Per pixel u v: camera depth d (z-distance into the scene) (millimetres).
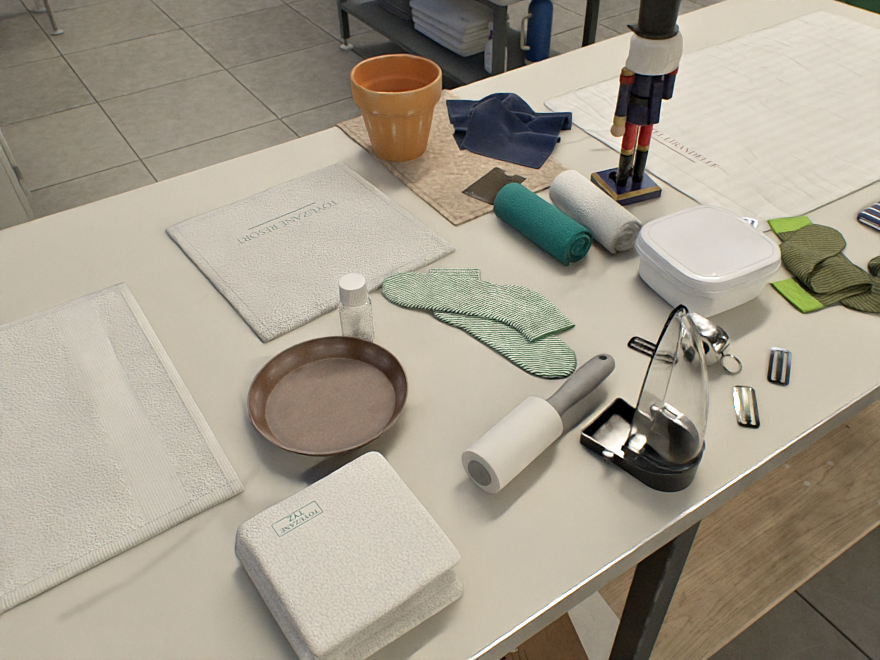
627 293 986
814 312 952
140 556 720
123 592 694
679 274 912
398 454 801
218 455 798
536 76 1460
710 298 916
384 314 965
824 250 1028
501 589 688
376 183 1193
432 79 1209
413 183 1183
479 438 765
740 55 1496
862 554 1707
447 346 920
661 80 1015
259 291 995
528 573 699
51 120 3276
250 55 3744
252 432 827
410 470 786
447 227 1102
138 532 732
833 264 990
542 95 1402
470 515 745
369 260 1041
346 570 648
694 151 1236
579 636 1351
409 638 656
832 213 1107
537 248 1061
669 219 986
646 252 954
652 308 964
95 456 802
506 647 671
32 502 762
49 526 741
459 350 915
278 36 3909
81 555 716
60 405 856
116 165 2997
